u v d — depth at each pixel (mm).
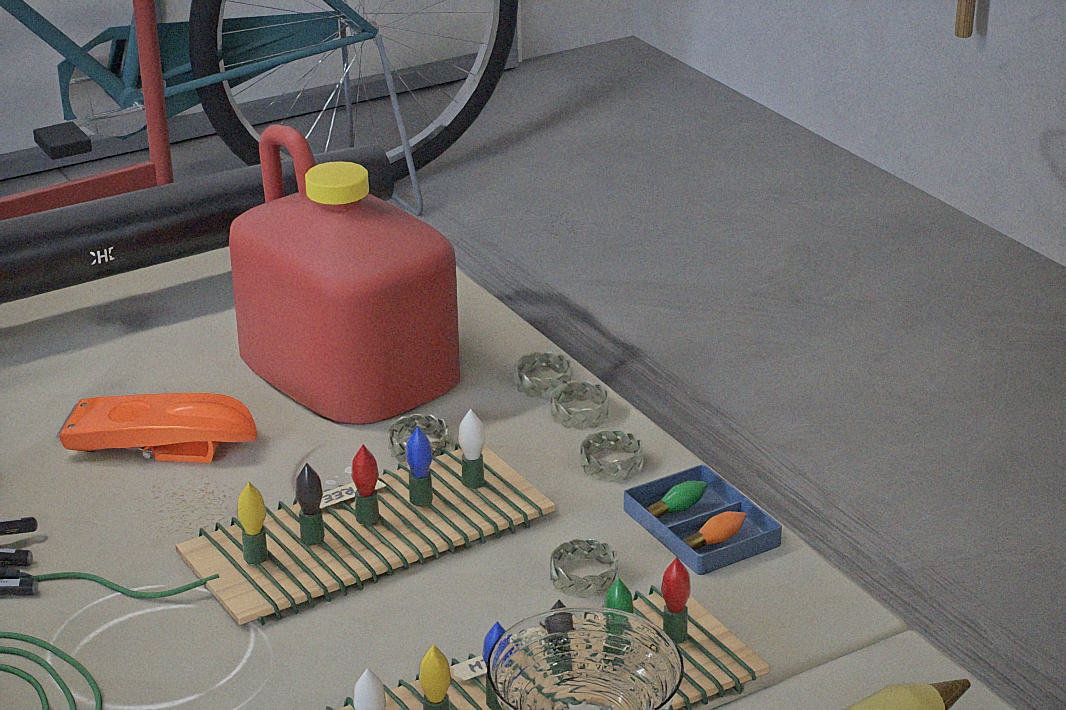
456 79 4342
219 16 3514
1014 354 3282
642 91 4308
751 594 1451
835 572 1474
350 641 1408
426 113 3838
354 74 4246
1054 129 3493
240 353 1749
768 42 4160
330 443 1640
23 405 1698
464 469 1543
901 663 1380
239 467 1609
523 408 1685
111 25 3922
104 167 3983
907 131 3841
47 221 1762
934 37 3704
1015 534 2829
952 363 3258
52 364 1760
